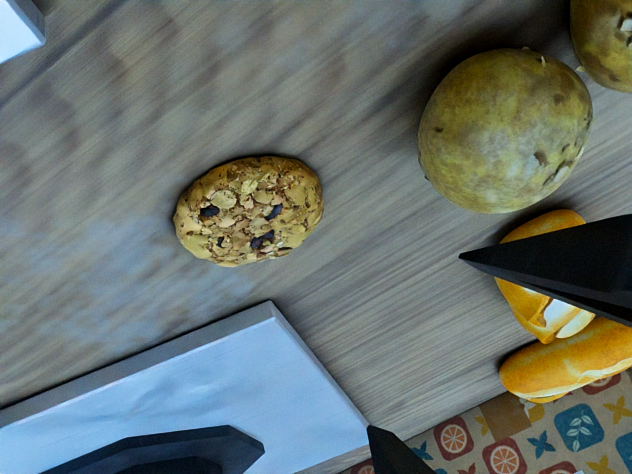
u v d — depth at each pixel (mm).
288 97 259
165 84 234
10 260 289
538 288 167
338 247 369
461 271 449
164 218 298
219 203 279
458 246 415
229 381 441
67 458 466
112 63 220
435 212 371
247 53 234
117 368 395
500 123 240
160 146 259
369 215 351
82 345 371
